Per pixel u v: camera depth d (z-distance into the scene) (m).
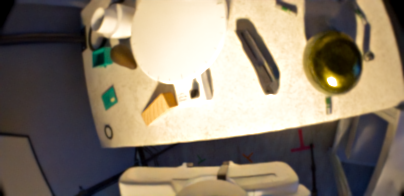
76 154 1.149
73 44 1.228
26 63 0.857
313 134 1.046
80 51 1.288
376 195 0.299
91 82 0.744
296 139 1.102
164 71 0.484
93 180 1.221
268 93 0.407
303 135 1.077
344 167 0.961
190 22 0.427
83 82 1.298
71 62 1.209
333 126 0.976
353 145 0.727
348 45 0.228
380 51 0.276
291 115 0.410
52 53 1.056
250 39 0.406
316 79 0.284
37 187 0.487
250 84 0.444
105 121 0.731
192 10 0.419
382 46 0.270
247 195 0.138
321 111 0.375
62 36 0.624
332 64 0.249
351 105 0.337
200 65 0.435
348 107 0.341
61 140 1.063
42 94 0.972
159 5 0.459
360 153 0.709
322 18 0.333
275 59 0.406
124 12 0.509
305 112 0.394
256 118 0.451
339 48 0.238
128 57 0.562
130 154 1.602
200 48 0.428
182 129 0.554
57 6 0.790
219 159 1.377
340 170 0.705
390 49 0.258
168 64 0.474
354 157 0.728
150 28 0.483
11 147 0.472
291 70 0.394
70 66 1.200
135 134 0.652
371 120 0.664
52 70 1.056
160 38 0.473
